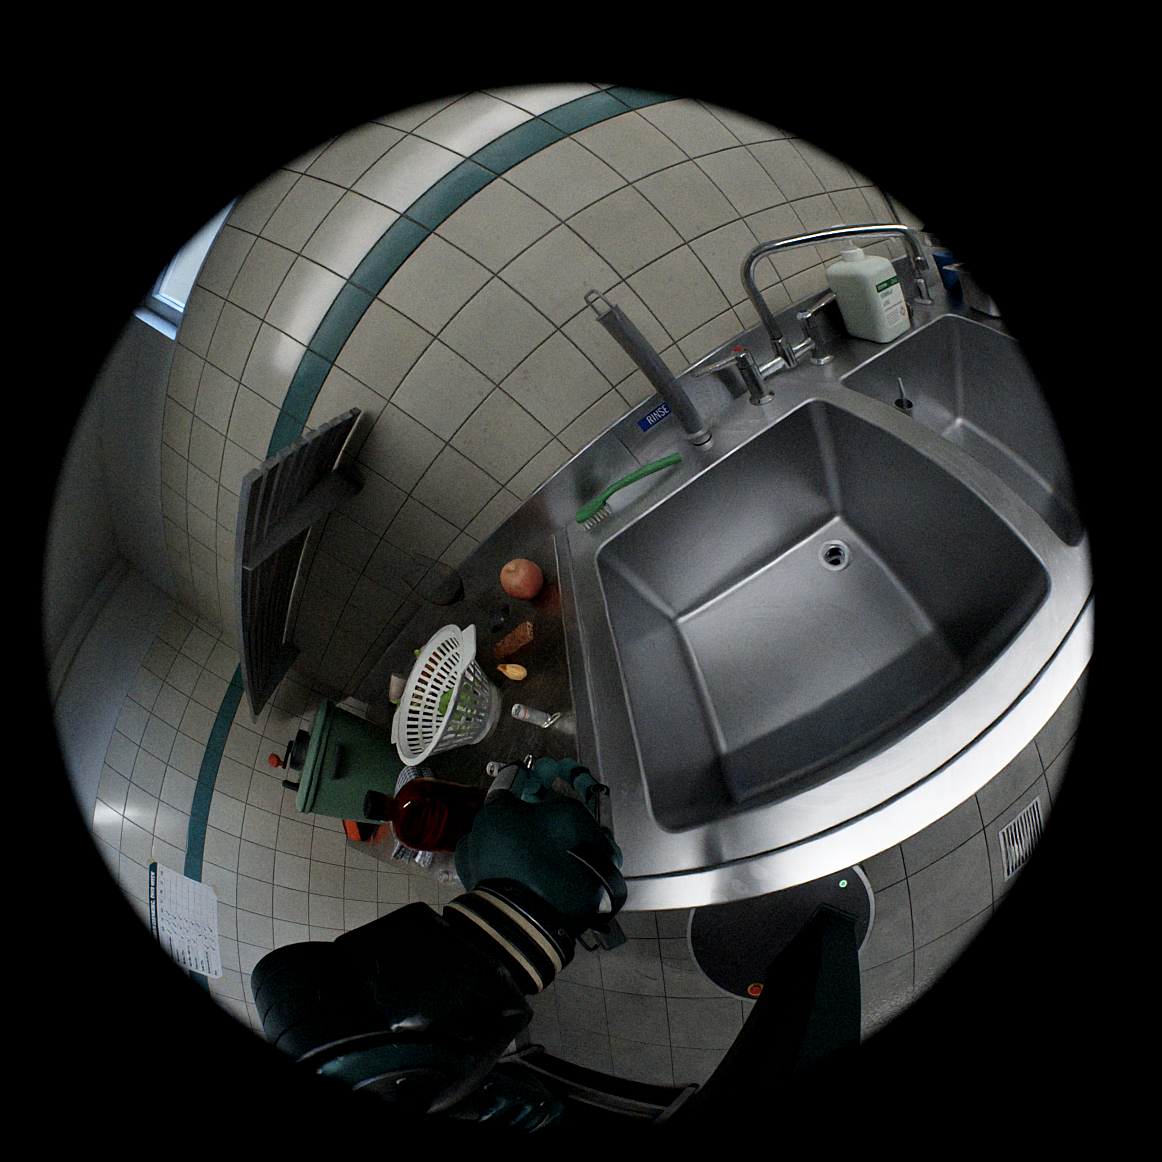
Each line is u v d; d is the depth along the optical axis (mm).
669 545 551
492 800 146
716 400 466
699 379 437
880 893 311
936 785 90
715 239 229
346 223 138
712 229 213
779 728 438
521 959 64
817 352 311
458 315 342
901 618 334
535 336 390
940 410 249
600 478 591
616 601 500
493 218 209
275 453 433
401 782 517
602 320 303
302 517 401
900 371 233
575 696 410
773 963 302
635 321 374
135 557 410
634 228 233
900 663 312
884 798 124
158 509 364
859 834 121
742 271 231
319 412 406
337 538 633
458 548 711
